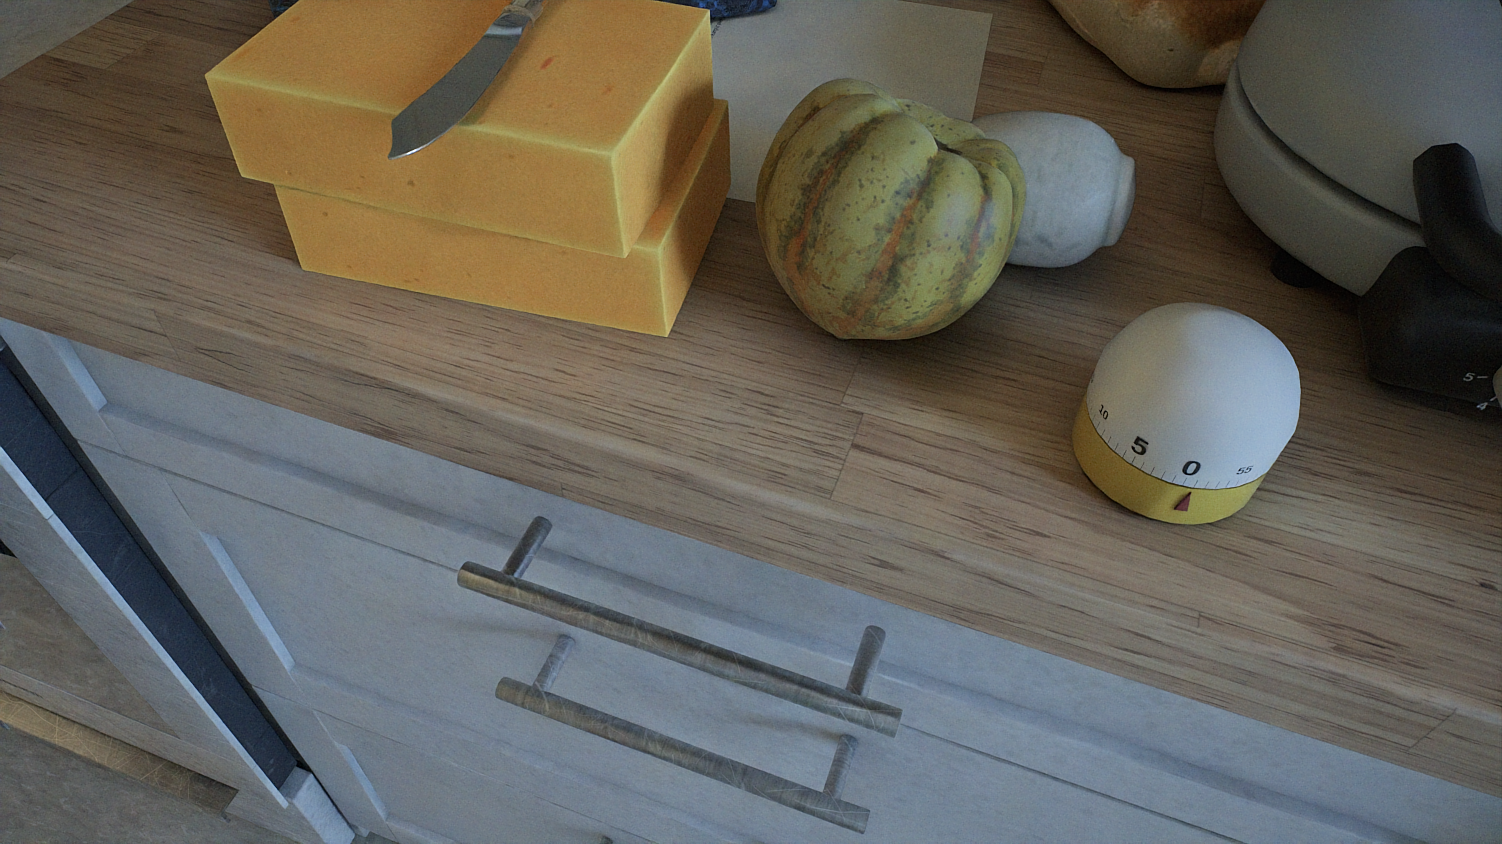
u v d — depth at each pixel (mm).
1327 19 384
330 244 386
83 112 472
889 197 310
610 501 367
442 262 379
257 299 389
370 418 385
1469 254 306
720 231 426
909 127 311
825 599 445
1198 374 298
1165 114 498
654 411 356
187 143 458
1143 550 322
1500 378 338
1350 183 361
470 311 388
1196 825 455
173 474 577
